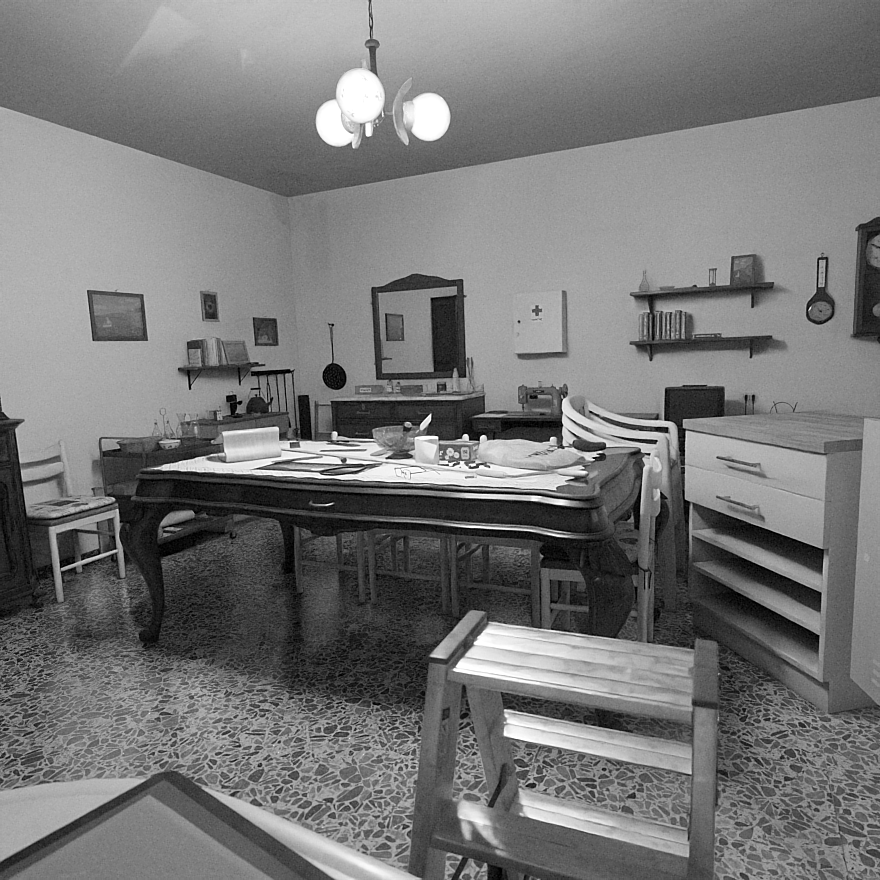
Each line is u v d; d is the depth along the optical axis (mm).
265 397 5636
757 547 2545
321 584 3594
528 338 4938
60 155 3899
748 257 4287
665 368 4693
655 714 895
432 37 2991
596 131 4385
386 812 1781
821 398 4306
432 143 4501
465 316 5288
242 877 652
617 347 4815
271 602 3356
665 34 3051
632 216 4638
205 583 3684
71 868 673
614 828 1295
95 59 3076
